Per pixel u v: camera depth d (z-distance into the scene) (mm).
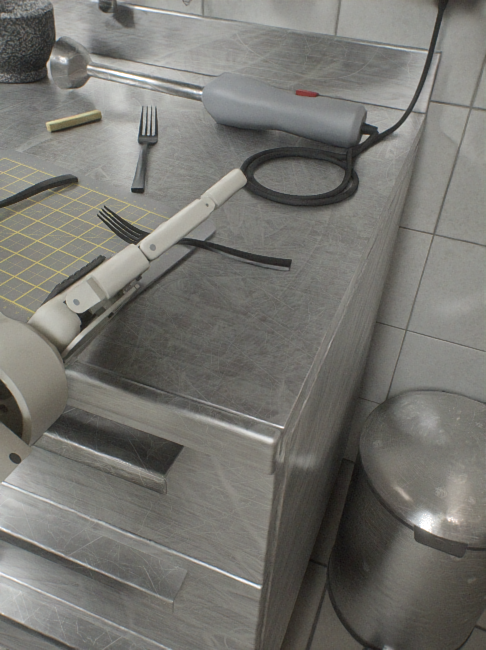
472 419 1012
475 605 1015
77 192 632
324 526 1357
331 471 1056
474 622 1093
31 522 634
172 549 593
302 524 768
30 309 483
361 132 731
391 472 935
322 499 1028
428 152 898
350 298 584
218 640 671
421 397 1059
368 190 670
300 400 442
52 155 702
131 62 966
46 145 721
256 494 478
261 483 467
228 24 879
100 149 720
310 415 528
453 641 1102
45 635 777
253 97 740
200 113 819
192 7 902
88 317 388
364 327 861
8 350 294
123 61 968
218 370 444
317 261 559
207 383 433
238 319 489
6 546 741
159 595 581
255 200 642
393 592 1017
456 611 1010
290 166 708
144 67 951
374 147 759
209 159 713
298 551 827
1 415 332
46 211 600
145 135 748
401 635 1083
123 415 441
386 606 1051
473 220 934
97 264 384
